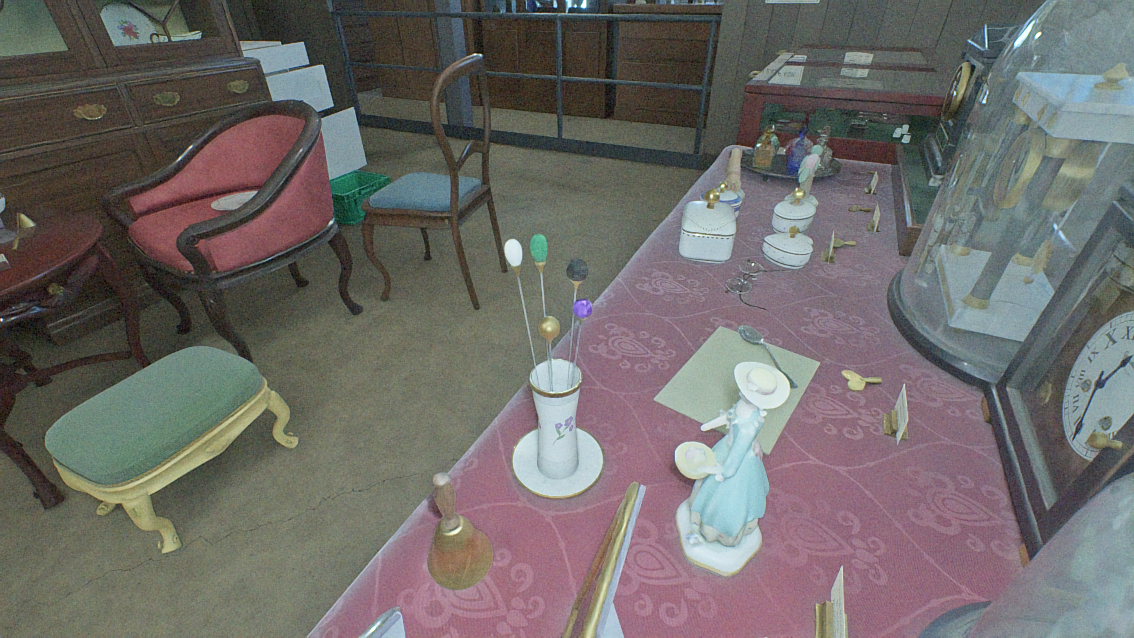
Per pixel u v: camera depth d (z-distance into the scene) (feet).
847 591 1.308
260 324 6.812
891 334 2.247
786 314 2.391
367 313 7.008
